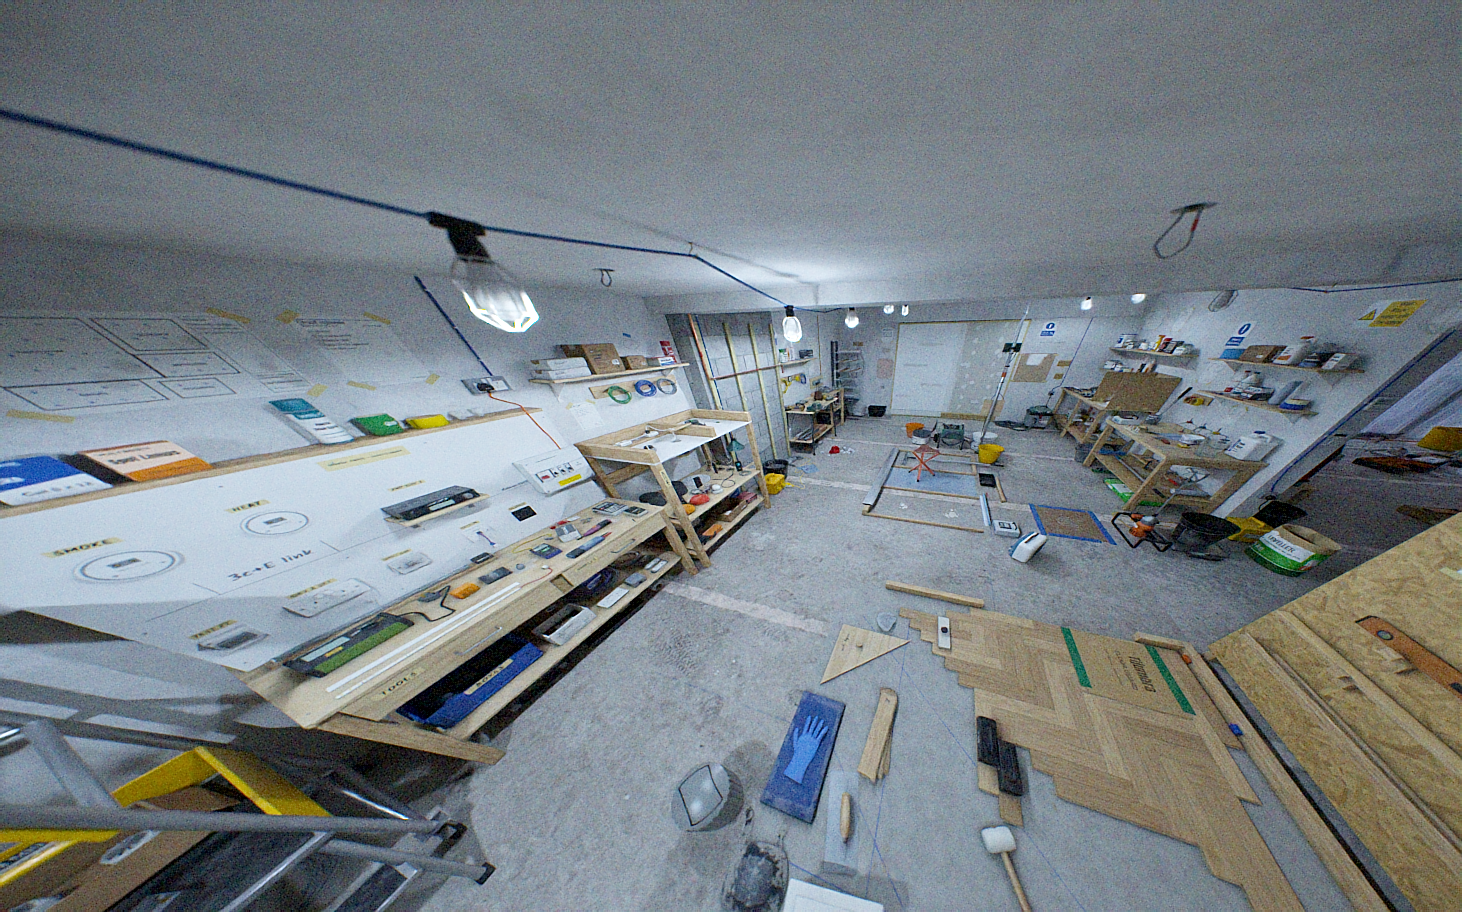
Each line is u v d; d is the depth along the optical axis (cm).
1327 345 217.6
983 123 39.2
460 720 124.8
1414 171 54.5
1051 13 25.6
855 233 82.2
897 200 61.9
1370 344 195.3
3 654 75.8
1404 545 105.4
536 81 31.3
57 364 75.0
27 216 60.4
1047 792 118.9
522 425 150.8
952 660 165.7
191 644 89.4
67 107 33.3
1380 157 49.5
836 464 416.6
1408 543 104.6
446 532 133.7
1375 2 25.3
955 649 171.4
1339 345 210.9
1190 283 130.0
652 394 222.3
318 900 99.5
